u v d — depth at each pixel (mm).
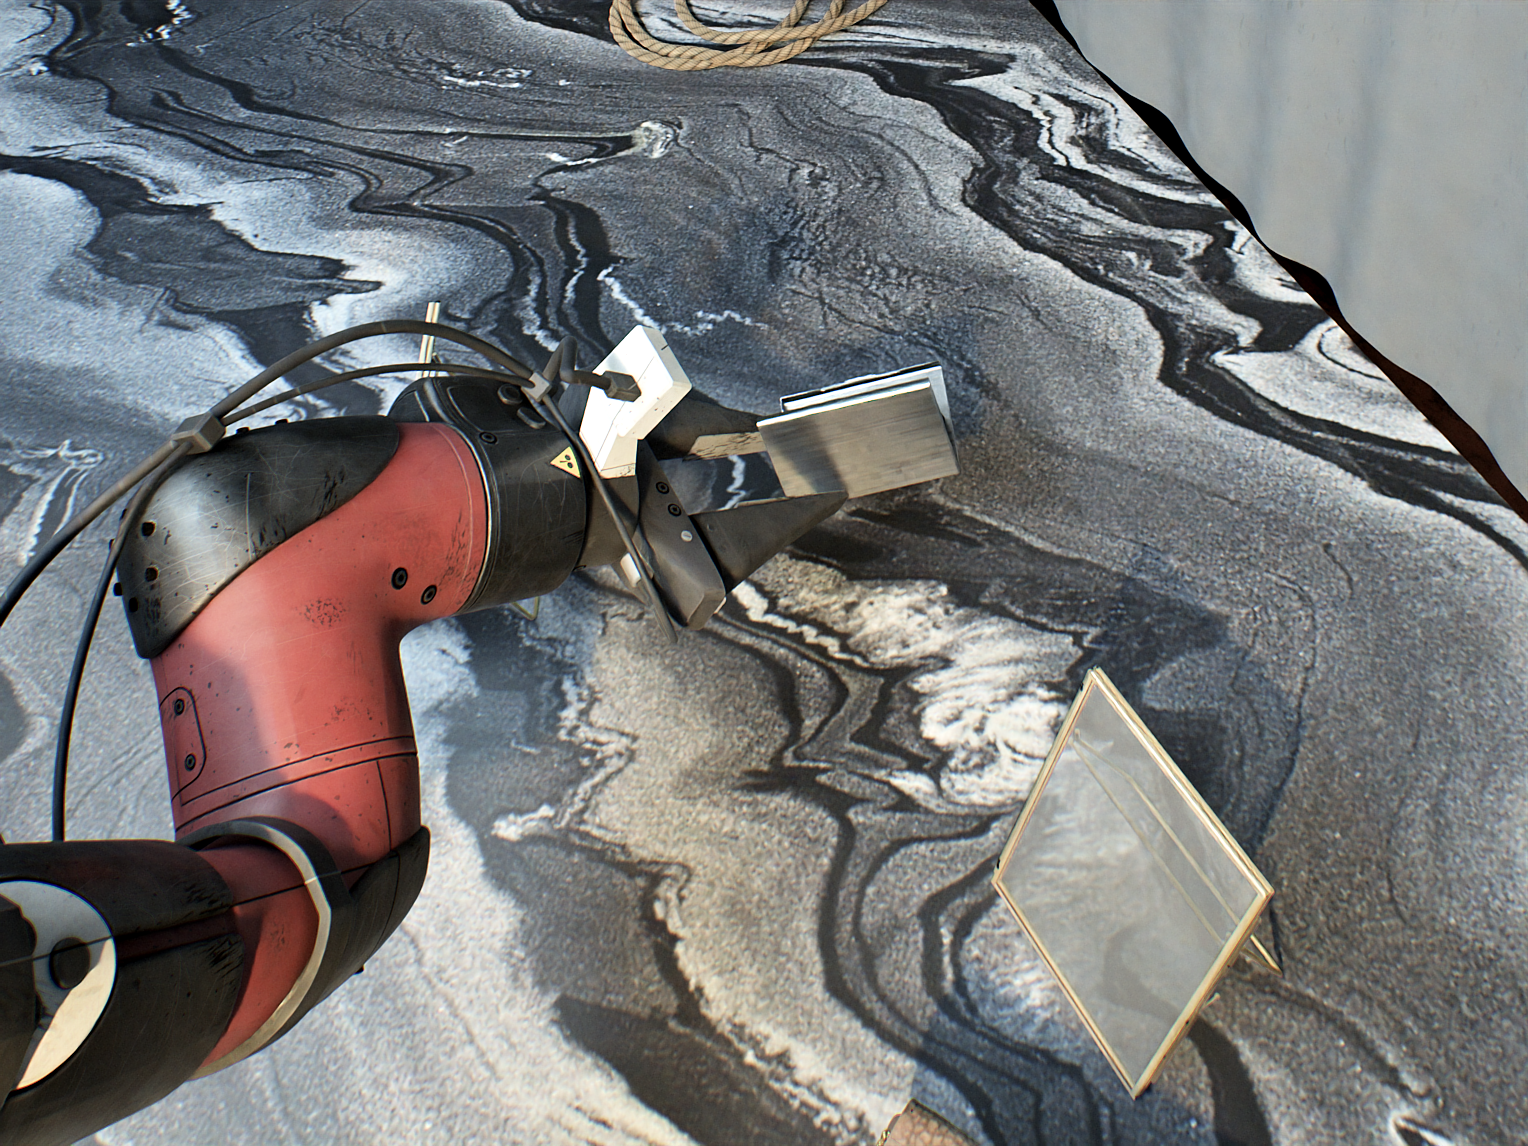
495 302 1014
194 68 1206
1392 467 885
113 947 416
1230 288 987
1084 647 816
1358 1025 680
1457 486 873
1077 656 813
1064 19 1180
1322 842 737
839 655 821
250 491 571
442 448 639
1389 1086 663
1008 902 722
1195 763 768
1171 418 918
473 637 840
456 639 840
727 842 753
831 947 716
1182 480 886
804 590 849
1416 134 825
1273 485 881
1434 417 1772
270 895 482
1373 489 875
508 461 655
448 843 760
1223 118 1017
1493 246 814
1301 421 911
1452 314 875
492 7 1241
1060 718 789
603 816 766
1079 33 1155
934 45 1176
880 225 1044
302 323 1010
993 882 730
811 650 823
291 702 542
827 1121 665
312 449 598
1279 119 937
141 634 560
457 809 772
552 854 754
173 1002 431
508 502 644
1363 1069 668
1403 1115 655
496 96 1162
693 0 1233
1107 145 1087
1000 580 847
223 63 1209
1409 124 825
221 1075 692
